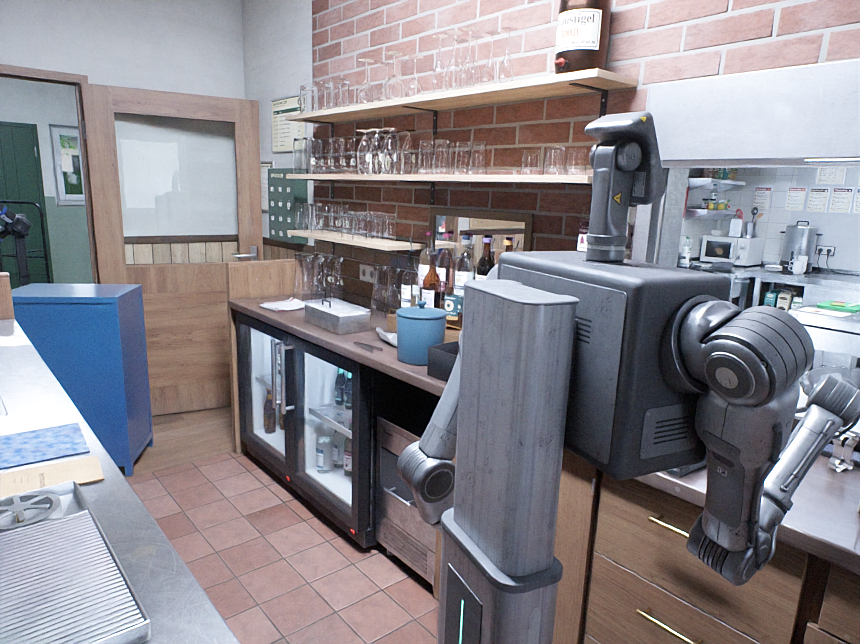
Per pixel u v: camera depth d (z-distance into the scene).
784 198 5.828
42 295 2.879
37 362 2.006
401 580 2.369
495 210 2.392
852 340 3.461
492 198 2.395
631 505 1.444
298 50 3.403
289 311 2.972
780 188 5.845
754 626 1.249
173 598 0.892
